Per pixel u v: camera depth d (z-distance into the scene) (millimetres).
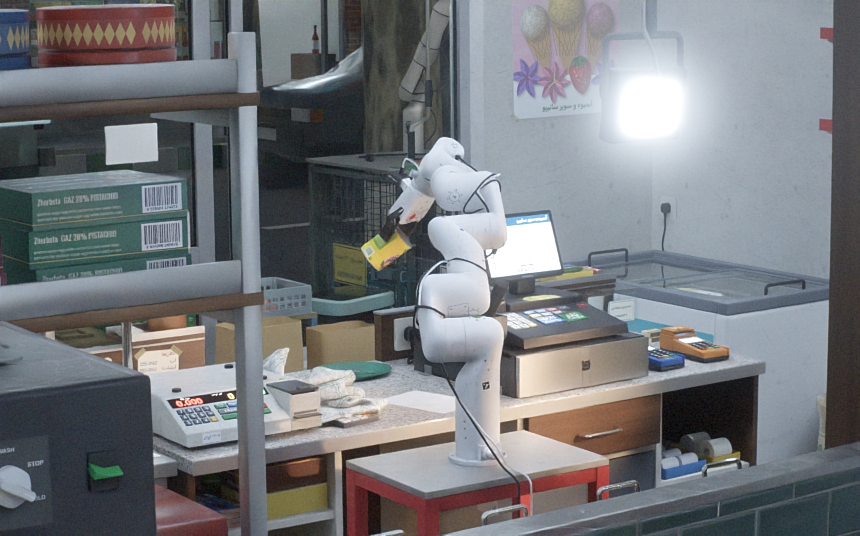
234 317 2334
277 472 4260
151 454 1624
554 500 4701
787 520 2808
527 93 7031
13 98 2113
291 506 4291
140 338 4643
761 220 6962
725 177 7095
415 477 4053
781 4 6771
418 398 4641
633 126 2508
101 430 1595
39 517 1569
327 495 4347
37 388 1570
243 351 2324
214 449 4172
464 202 4376
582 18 7137
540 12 7022
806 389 6462
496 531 2527
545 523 2560
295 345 5206
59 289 2172
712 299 6285
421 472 4093
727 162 7079
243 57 2272
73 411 1578
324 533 4381
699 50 7141
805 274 6806
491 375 4130
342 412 4379
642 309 6540
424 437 4927
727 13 7000
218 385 4345
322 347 5274
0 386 1574
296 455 4223
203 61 2243
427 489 3959
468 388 4129
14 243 2244
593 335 4789
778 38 6801
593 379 4744
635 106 2499
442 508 3969
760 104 6909
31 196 2194
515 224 4994
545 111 7088
